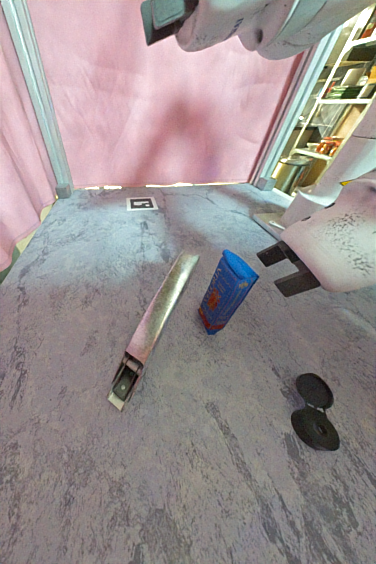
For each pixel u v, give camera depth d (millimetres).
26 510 129
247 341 219
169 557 115
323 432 146
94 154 565
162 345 216
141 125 517
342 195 135
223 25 106
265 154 573
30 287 287
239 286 165
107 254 349
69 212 487
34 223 416
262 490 135
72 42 406
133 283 292
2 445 154
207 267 318
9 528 124
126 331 230
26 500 132
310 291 276
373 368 195
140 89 464
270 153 549
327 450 142
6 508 130
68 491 135
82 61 428
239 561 114
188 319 242
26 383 188
